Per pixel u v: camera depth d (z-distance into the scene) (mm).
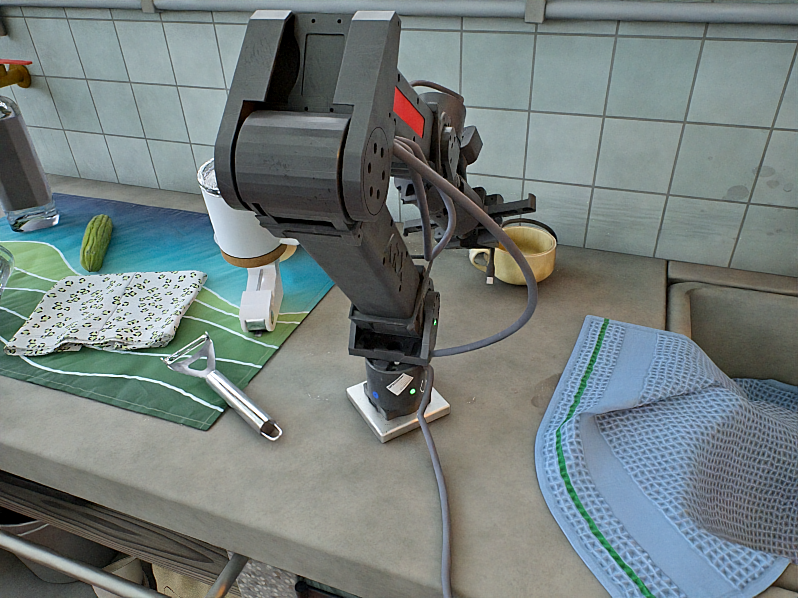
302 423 620
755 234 812
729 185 790
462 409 630
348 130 316
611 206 861
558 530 506
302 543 508
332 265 428
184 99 1025
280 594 665
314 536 508
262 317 727
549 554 488
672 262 868
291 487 552
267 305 734
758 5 664
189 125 1051
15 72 1107
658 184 822
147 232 999
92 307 795
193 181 1117
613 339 716
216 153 325
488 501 532
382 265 427
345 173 309
